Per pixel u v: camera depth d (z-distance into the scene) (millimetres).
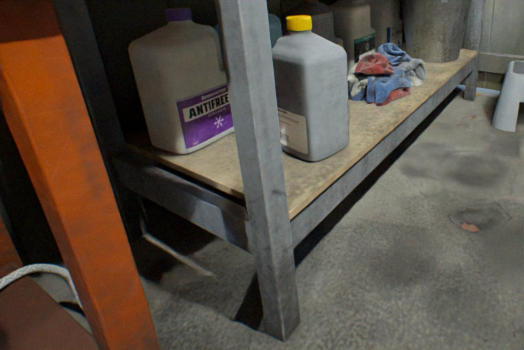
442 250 789
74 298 681
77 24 653
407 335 607
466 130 1358
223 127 777
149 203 933
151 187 689
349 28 1175
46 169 250
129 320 323
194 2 951
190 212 639
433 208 926
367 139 776
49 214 275
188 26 701
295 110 659
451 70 1267
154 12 863
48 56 240
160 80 655
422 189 1006
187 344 595
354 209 925
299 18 656
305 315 643
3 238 561
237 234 579
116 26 795
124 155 744
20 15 225
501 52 1653
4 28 220
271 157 488
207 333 613
